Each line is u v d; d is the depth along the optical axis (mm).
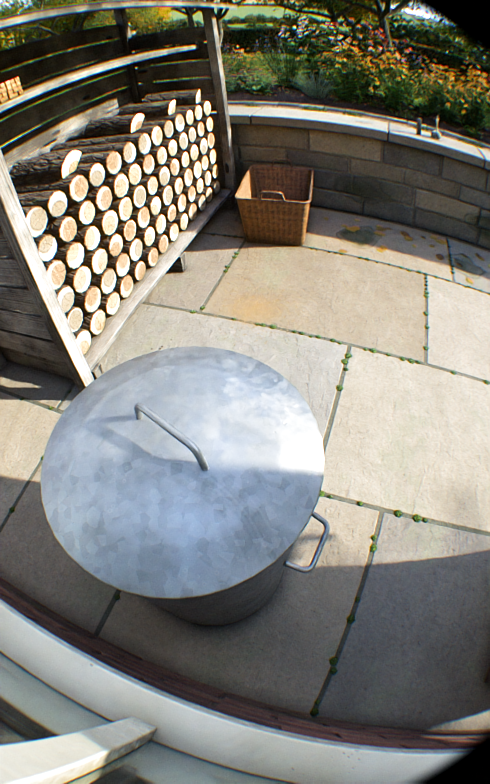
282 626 898
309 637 868
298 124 1746
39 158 1135
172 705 368
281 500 513
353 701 731
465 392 1247
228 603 626
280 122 1776
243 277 1762
